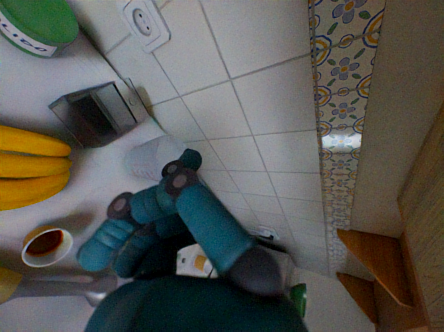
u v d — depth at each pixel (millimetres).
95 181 415
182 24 303
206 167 664
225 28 283
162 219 102
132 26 331
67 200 373
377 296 848
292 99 331
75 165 383
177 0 280
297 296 909
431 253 283
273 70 304
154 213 85
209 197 76
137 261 95
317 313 1121
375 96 284
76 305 392
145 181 525
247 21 265
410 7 208
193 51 333
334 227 642
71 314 386
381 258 542
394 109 289
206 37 304
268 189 616
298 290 925
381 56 247
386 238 566
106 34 379
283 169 501
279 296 52
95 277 420
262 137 437
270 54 287
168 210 86
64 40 299
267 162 504
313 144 393
